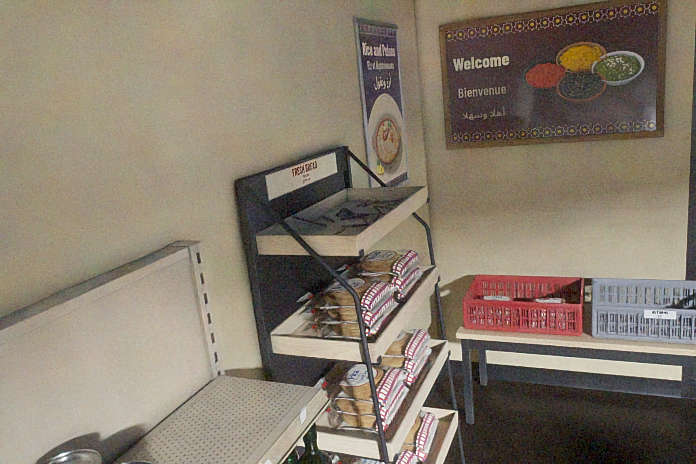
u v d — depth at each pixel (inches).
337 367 84.64
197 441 44.57
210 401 50.36
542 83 117.77
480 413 125.87
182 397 50.86
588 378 130.53
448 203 132.53
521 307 112.27
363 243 60.32
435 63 125.29
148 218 50.37
